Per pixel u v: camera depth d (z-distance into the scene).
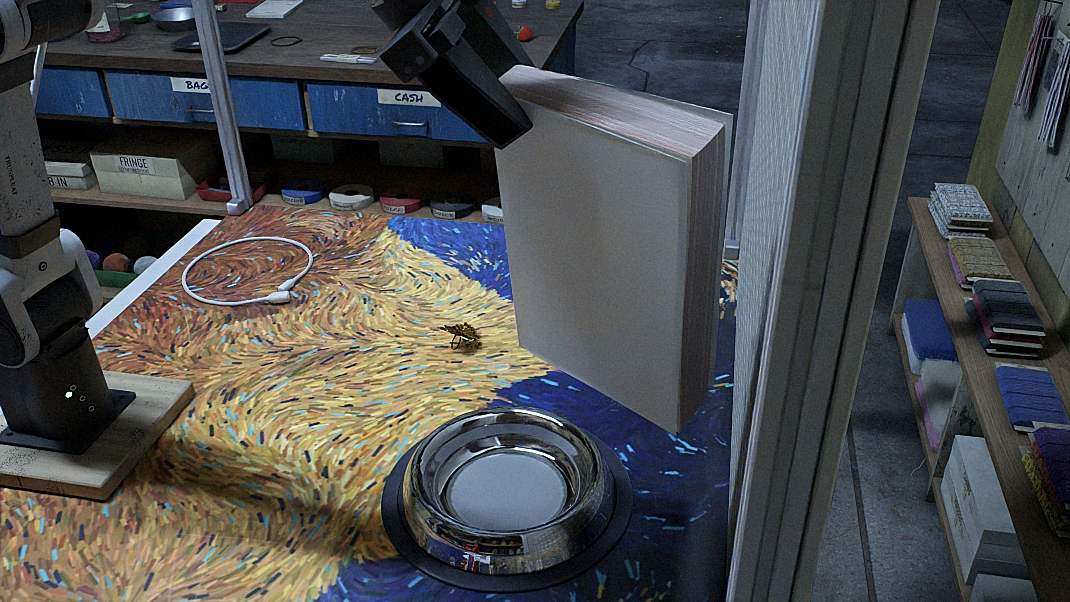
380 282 1.112
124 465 0.819
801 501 0.287
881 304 2.763
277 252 1.179
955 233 2.208
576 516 0.734
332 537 0.760
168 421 0.881
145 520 0.779
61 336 0.792
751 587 0.311
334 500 0.797
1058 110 1.881
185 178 2.449
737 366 0.884
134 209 3.095
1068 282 1.809
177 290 1.101
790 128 0.517
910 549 1.939
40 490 0.808
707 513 0.779
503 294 1.086
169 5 2.520
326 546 0.752
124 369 0.965
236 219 1.261
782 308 0.252
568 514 0.734
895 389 2.408
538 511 0.781
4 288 0.735
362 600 0.704
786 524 0.293
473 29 0.590
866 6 0.211
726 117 0.534
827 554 1.929
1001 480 1.525
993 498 1.746
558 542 0.724
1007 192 2.294
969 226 2.198
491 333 1.015
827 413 0.268
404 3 0.532
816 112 0.222
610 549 0.743
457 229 1.229
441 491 0.800
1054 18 2.023
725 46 5.029
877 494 2.079
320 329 1.026
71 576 0.727
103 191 2.510
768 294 0.561
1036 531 1.417
